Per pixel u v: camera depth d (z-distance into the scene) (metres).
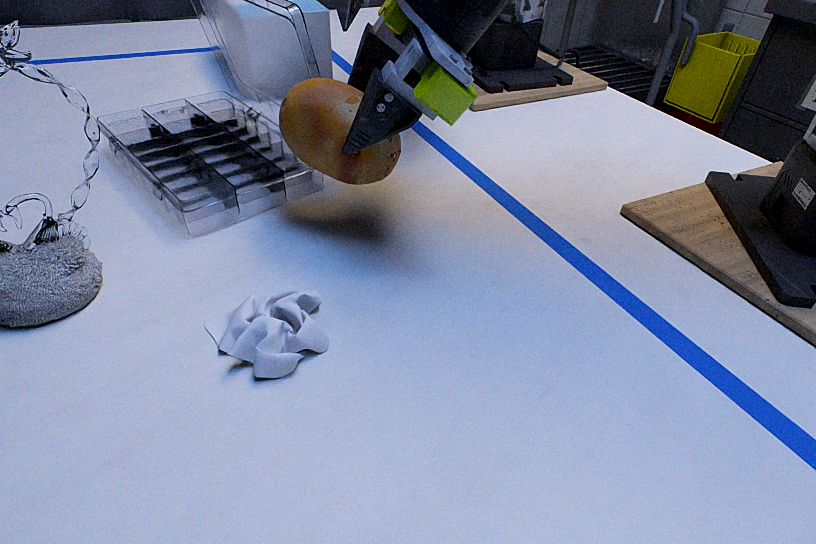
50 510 0.240
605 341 0.337
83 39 0.775
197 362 0.309
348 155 0.359
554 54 0.689
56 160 0.491
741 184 0.470
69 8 0.823
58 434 0.270
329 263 0.388
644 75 2.205
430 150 0.542
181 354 0.314
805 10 1.151
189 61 0.724
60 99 0.602
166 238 0.404
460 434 0.278
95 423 0.275
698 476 0.266
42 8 0.806
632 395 0.304
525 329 0.342
